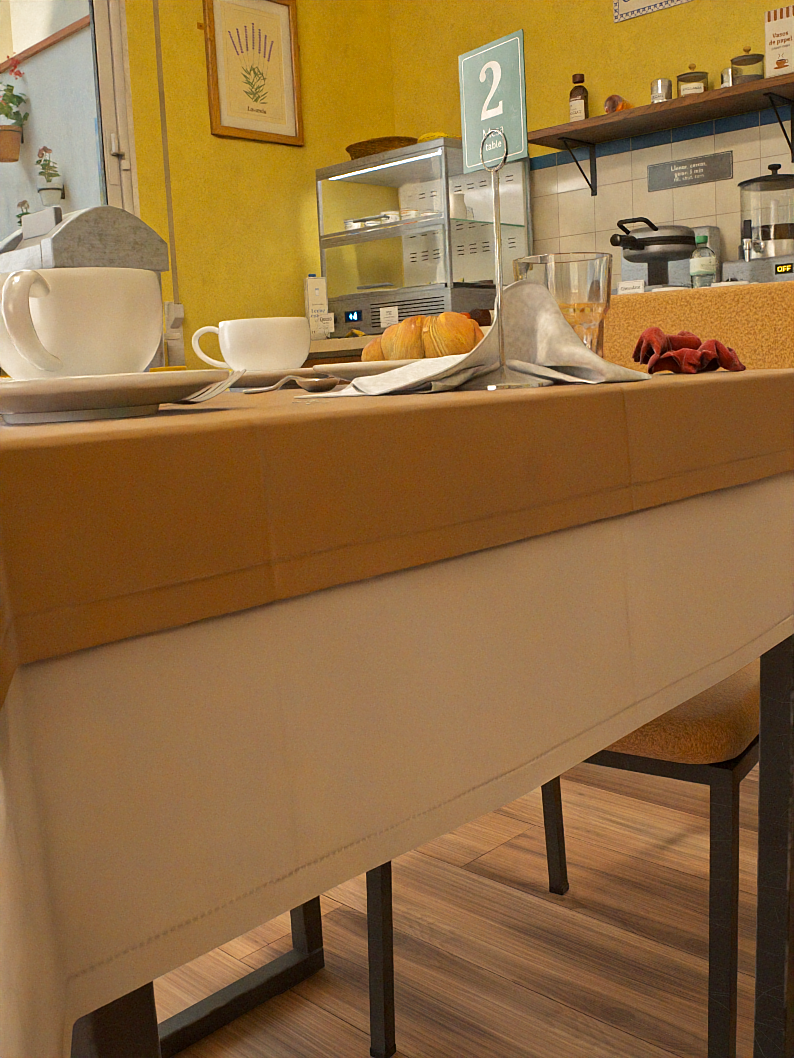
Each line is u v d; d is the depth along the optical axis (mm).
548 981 1306
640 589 590
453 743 468
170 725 363
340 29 3882
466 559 477
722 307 1246
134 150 3311
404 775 447
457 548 463
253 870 391
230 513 373
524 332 650
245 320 1045
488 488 478
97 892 346
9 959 293
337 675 418
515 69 585
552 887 1526
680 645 621
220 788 379
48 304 440
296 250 3810
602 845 1672
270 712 394
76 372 456
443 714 463
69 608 327
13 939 295
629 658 580
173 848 366
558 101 3584
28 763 316
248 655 386
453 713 468
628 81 3388
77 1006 338
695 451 621
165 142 3351
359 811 429
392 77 4092
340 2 3873
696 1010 1227
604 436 549
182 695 366
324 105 3854
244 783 387
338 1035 1218
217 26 3481
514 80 587
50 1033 299
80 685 338
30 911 300
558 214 3648
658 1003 1246
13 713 309
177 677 365
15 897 298
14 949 294
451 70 3885
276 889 399
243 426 378
